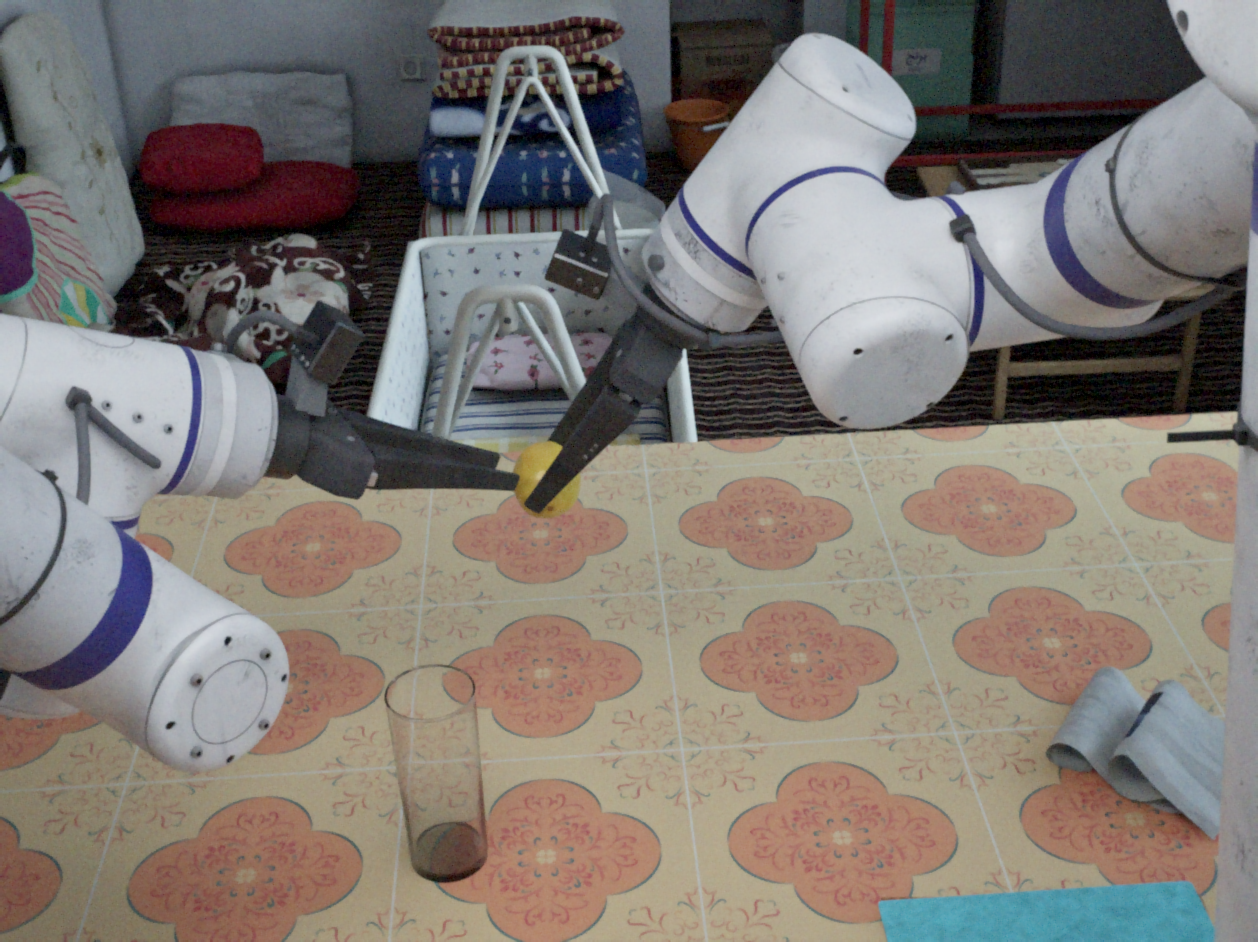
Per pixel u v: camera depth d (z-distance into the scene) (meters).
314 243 4.211
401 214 4.722
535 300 1.948
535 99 4.238
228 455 1.054
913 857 1.242
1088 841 1.251
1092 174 0.893
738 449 1.792
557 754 1.358
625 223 4.047
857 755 1.345
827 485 1.720
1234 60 0.461
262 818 1.301
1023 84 5.095
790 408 3.628
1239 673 0.538
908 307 0.928
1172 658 1.445
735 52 5.262
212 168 4.480
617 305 1.147
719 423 3.578
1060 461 1.748
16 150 4.092
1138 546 1.601
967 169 3.980
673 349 1.142
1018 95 5.113
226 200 4.564
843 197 0.988
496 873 1.240
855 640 1.482
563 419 1.269
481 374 2.832
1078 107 5.004
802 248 0.977
